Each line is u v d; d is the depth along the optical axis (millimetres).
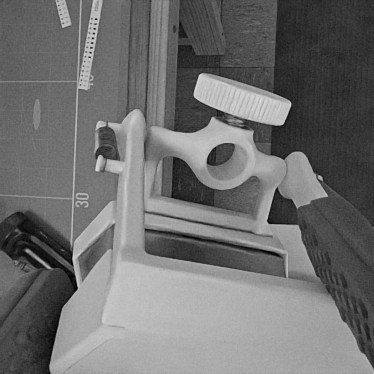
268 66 1186
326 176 1154
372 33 1131
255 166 128
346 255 69
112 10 324
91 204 328
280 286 79
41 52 335
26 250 316
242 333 81
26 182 338
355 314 67
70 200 331
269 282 79
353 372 91
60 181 333
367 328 61
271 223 1185
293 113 1170
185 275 73
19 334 78
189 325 78
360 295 60
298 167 136
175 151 127
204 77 117
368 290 59
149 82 323
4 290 342
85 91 328
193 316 77
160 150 127
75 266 129
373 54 1130
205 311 77
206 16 928
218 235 133
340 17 1145
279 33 1178
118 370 80
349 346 88
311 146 1161
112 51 324
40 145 336
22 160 339
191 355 81
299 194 132
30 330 82
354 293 64
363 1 1134
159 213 133
